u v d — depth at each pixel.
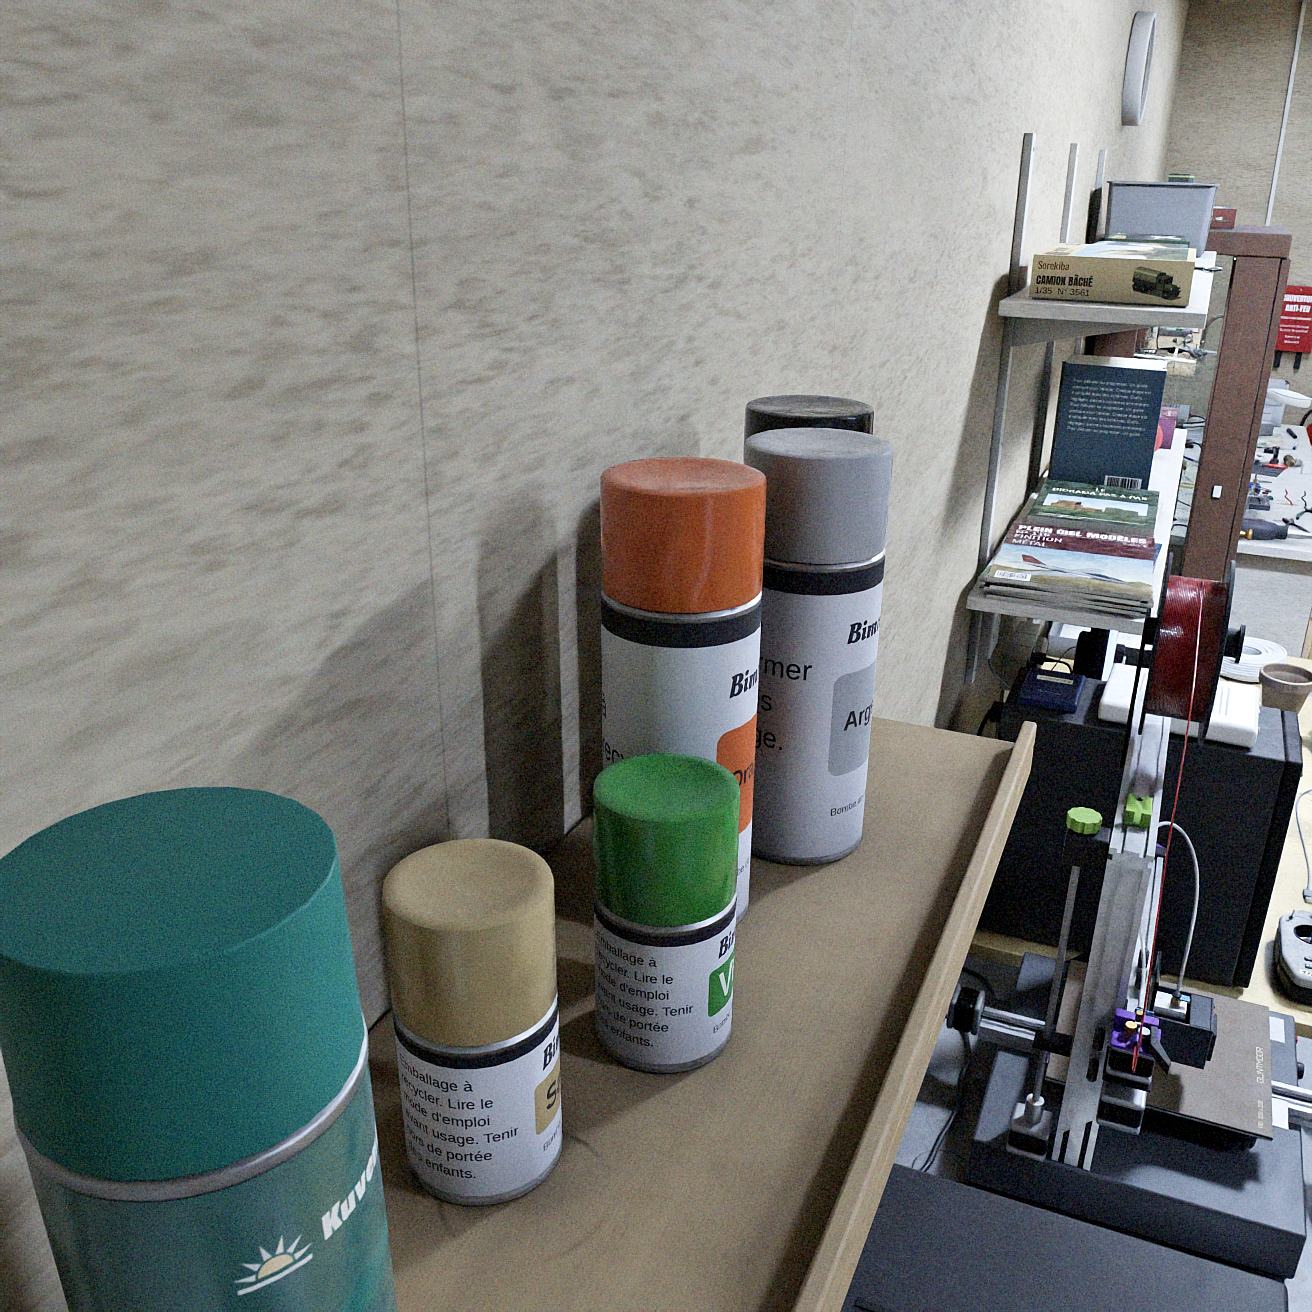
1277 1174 1.253
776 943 0.514
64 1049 0.188
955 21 1.088
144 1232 0.201
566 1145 0.406
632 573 0.457
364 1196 0.232
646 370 0.599
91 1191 0.198
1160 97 4.028
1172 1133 1.310
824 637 0.527
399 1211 0.379
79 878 0.207
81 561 0.305
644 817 0.401
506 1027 0.357
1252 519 3.360
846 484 0.502
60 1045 0.188
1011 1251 0.733
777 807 0.562
